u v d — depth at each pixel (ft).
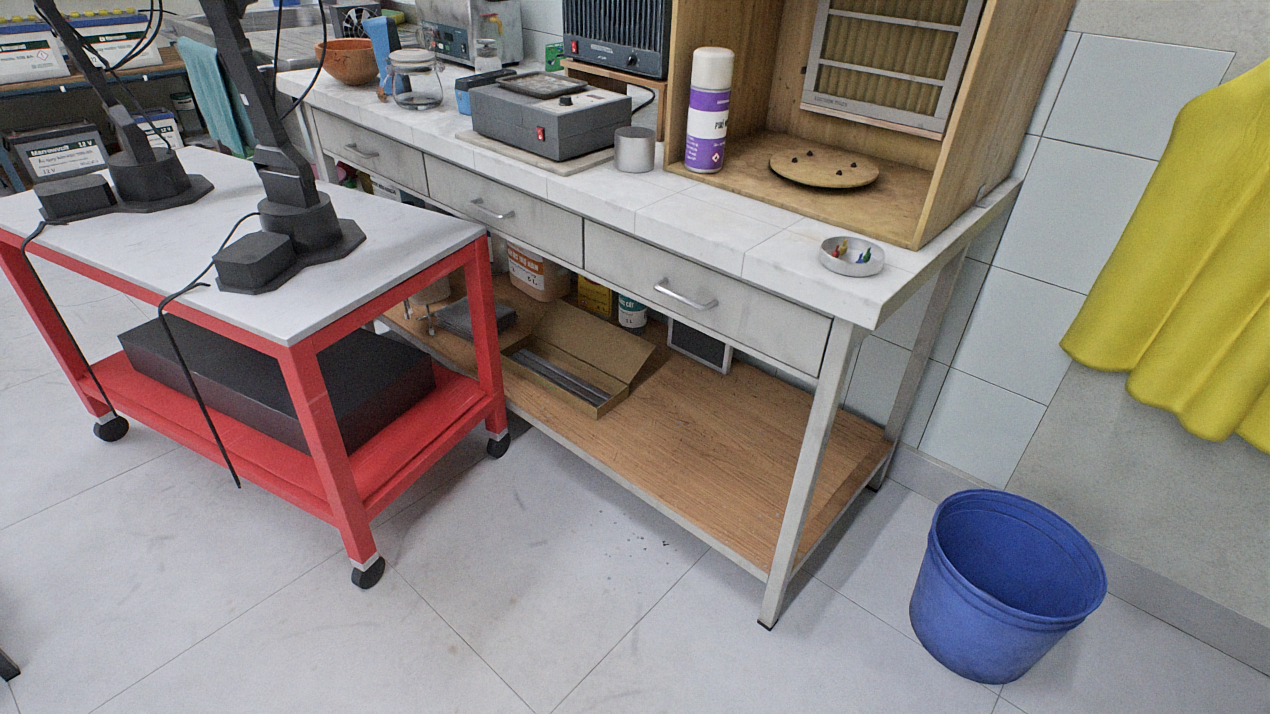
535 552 4.720
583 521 4.967
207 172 4.946
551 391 5.303
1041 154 3.740
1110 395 4.050
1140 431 4.025
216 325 3.472
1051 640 3.675
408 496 5.111
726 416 5.169
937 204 2.909
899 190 3.525
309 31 6.606
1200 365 3.468
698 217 3.223
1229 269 3.205
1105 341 3.803
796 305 3.029
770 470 4.698
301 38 6.261
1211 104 3.118
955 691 3.989
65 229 4.082
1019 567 4.322
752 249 2.950
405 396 4.777
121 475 5.188
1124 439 4.106
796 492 3.548
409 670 3.981
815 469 3.406
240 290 3.507
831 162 3.644
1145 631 4.366
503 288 6.702
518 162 3.782
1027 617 3.507
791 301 3.034
